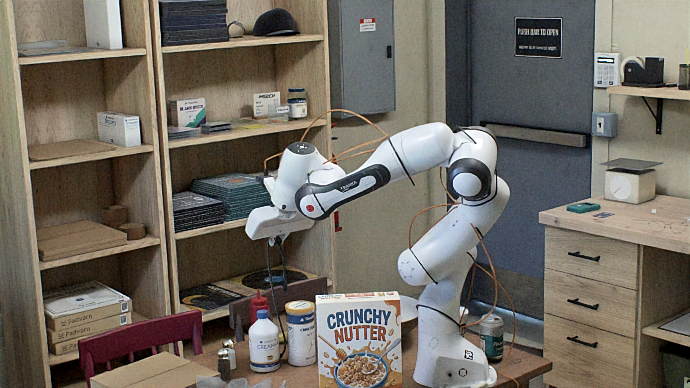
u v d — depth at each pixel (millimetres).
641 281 3697
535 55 4828
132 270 4040
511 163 5062
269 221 2540
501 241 5204
